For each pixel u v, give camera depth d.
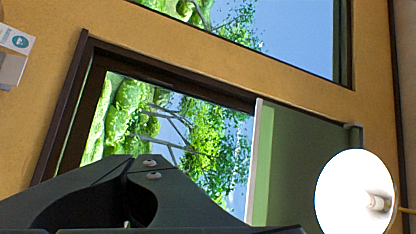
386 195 0.878
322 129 1.444
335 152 1.442
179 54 1.230
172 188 0.090
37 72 0.998
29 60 0.997
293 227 0.054
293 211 1.258
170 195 0.086
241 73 1.331
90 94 1.110
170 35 1.236
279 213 1.229
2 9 0.927
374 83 1.681
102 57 1.163
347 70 1.649
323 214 0.931
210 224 0.072
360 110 1.579
